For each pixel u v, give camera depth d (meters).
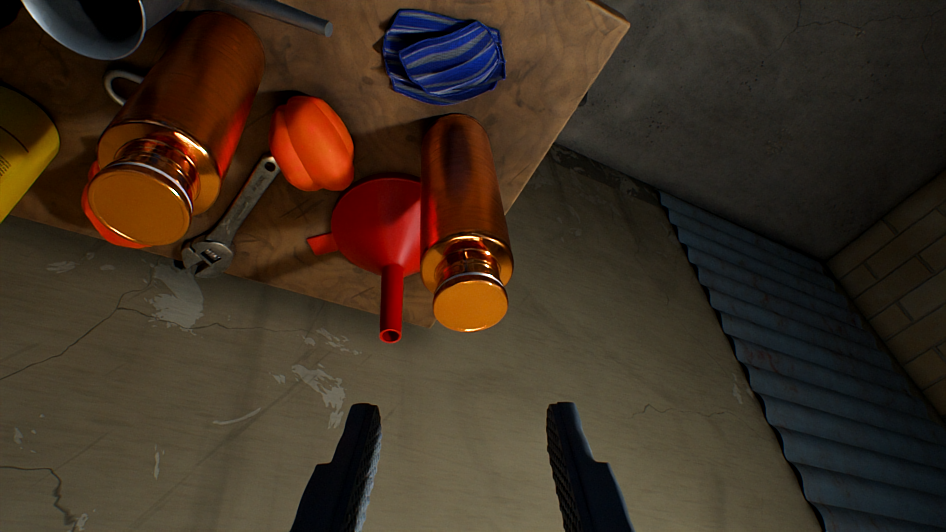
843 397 1.288
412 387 0.745
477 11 0.485
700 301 1.300
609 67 1.369
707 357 1.149
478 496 0.682
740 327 1.286
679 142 1.538
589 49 0.517
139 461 0.531
